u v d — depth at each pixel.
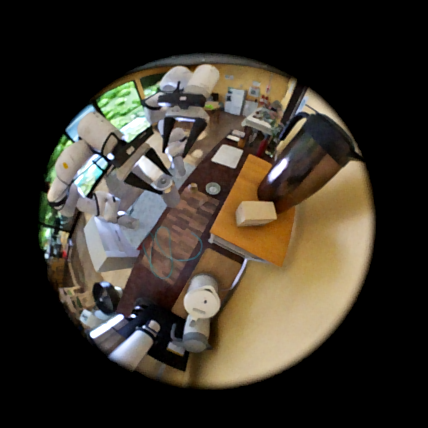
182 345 0.206
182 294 0.483
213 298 0.302
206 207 0.635
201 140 2.311
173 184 0.291
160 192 0.276
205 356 0.211
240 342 0.172
